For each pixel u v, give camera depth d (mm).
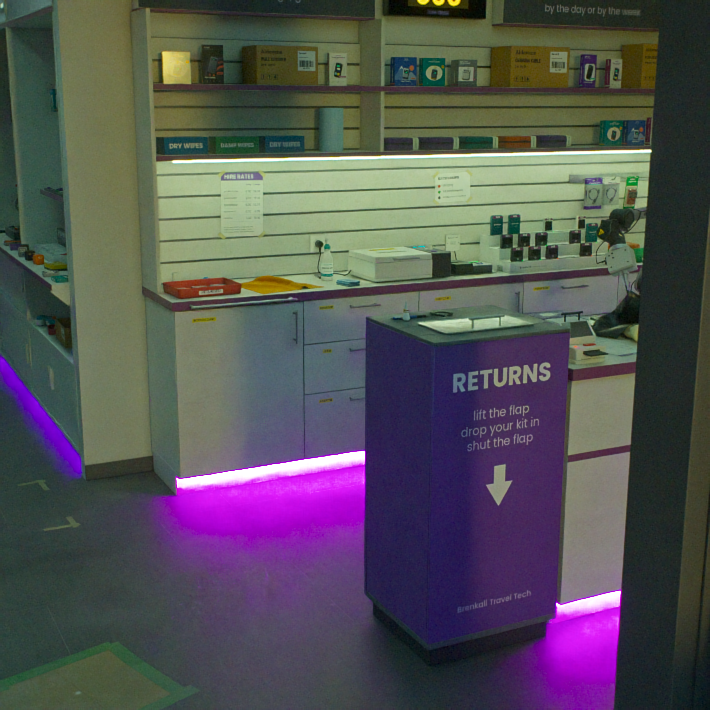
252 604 3813
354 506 4734
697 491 1840
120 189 4832
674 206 1788
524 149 5464
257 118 5026
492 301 5310
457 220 5632
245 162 5045
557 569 3528
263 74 4794
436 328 3294
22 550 4264
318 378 4965
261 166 5084
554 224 5916
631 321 3893
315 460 5140
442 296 5173
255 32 4958
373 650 3499
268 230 5168
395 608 3530
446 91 5194
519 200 5779
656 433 1883
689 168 1750
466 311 3598
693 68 1721
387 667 3395
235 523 4540
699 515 1855
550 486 3440
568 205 5931
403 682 3308
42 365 5799
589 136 5896
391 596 3547
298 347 4885
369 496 3620
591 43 5800
